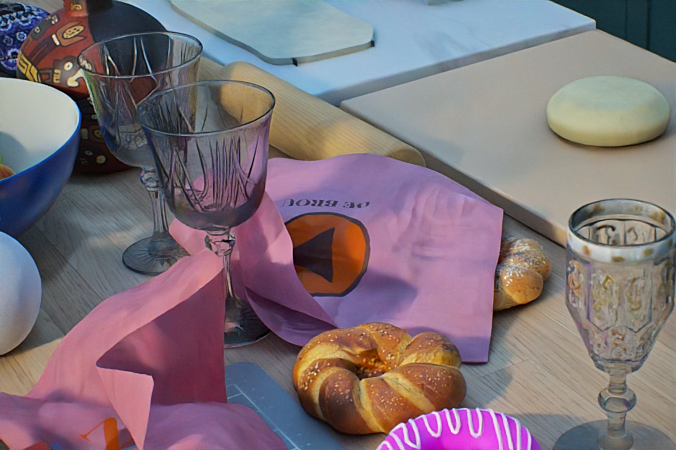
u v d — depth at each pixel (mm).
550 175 1257
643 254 841
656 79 1429
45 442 742
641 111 1289
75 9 1315
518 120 1361
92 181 1342
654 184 1231
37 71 1301
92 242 1237
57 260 1212
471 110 1387
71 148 1177
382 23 1602
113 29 1304
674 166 1259
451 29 1574
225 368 1050
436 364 981
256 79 1385
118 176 1348
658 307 859
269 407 1004
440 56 1507
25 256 1075
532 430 967
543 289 1127
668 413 974
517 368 1033
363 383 972
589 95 1314
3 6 1586
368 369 1012
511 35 1549
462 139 1331
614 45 1514
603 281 850
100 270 1193
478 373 1031
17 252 1069
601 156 1284
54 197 1182
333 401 965
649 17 3368
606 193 1221
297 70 1495
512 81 1444
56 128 1269
